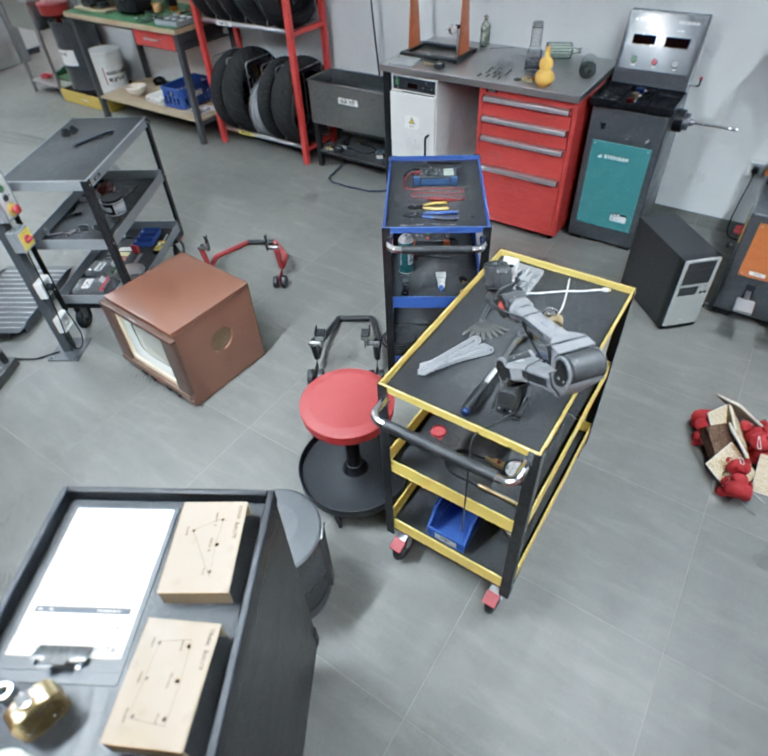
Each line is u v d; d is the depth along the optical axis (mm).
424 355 1609
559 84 3110
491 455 1771
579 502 2238
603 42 3369
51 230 2887
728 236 3555
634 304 3119
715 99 3231
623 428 2497
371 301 3225
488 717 1715
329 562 1878
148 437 2559
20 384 2838
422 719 1717
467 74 3287
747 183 3389
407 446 1808
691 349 2844
